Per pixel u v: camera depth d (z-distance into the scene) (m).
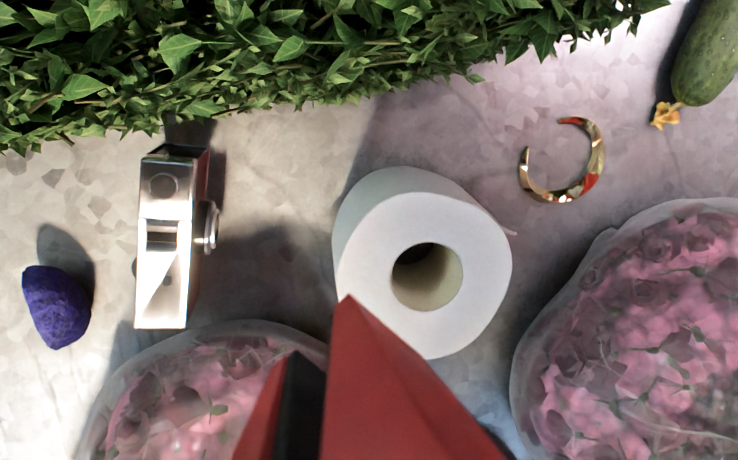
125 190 0.450
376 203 0.403
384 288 0.410
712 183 0.567
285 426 0.083
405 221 0.405
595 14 0.375
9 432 0.460
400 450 0.053
